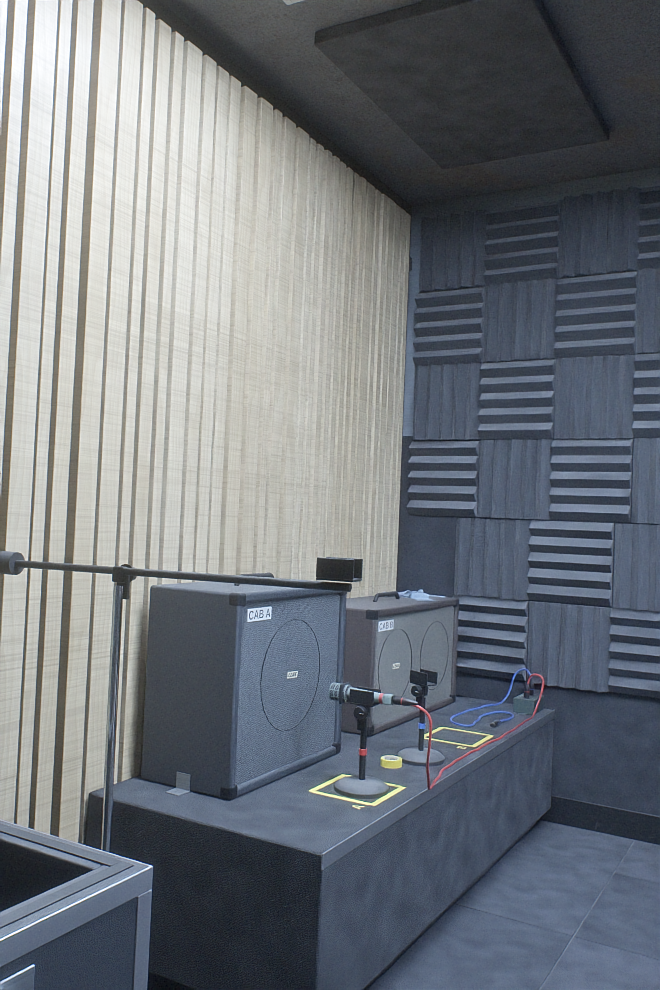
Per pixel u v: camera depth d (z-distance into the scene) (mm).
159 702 2079
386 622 2707
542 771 3001
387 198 3285
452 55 2337
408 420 3522
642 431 3036
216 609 2010
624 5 2149
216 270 2389
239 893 1772
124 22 2058
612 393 3098
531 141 2836
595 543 3100
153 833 1890
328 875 1704
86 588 1983
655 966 2136
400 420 3437
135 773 2165
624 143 2912
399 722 2777
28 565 1618
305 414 2823
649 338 3048
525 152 2921
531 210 3269
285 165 2669
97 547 2016
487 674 3283
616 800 3047
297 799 2002
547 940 2246
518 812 2771
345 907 1768
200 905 1819
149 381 2162
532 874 2670
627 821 3022
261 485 2589
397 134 2916
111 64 2018
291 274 2723
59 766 1936
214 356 2389
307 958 1687
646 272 3047
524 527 3228
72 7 1944
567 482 3157
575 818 3109
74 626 1953
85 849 1143
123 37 2057
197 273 2313
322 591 2308
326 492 2949
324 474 2917
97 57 1989
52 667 1908
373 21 2228
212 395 2385
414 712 2876
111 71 2018
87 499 1980
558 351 3196
